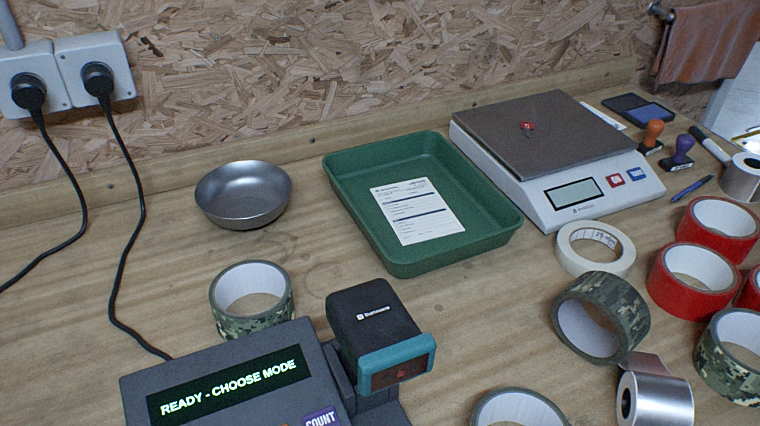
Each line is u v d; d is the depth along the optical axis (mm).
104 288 781
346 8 911
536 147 958
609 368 695
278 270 734
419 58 1029
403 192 948
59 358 692
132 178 908
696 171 1020
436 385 672
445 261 808
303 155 1023
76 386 663
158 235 865
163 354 691
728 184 958
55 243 848
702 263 797
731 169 948
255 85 925
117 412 639
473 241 794
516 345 719
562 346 719
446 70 1071
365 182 971
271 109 964
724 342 728
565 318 717
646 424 588
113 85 758
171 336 720
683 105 1462
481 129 1000
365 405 614
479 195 924
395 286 793
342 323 516
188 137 930
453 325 742
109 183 896
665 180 997
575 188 910
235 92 918
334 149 1044
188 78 871
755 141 2683
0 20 703
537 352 711
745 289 746
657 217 919
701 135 1084
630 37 1228
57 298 766
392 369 484
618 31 1202
